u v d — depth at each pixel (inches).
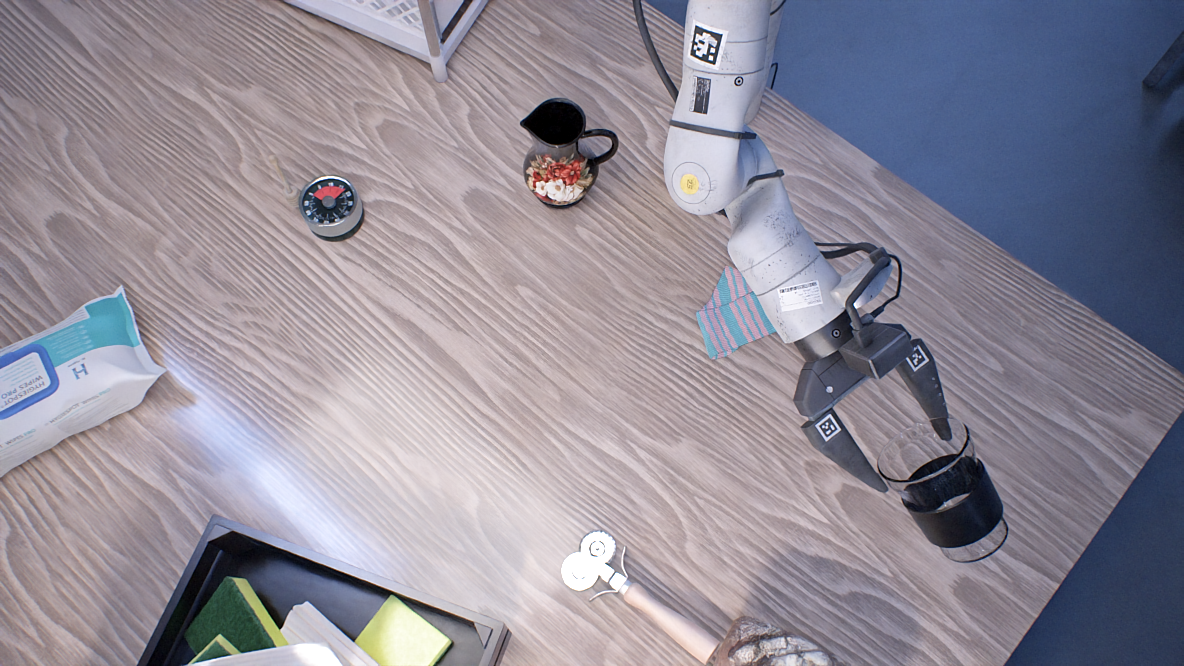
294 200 53.80
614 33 58.36
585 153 51.88
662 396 50.32
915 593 46.78
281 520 48.15
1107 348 51.15
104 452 49.40
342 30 58.52
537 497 48.50
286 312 52.07
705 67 33.26
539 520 48.09
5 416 46.74
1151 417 49.81
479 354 51.18
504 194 54.53
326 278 52.76
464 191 54.61
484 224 53.88
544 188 52.03
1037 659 76.49
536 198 54.44
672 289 52.45
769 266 35.39
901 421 49.80
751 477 48.81
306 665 39.43
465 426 49.80
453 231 53.73
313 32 58.48
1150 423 49.70
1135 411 49.93
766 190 36.38
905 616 46.40
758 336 51.32
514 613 46.53
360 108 56.57
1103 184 91.39
